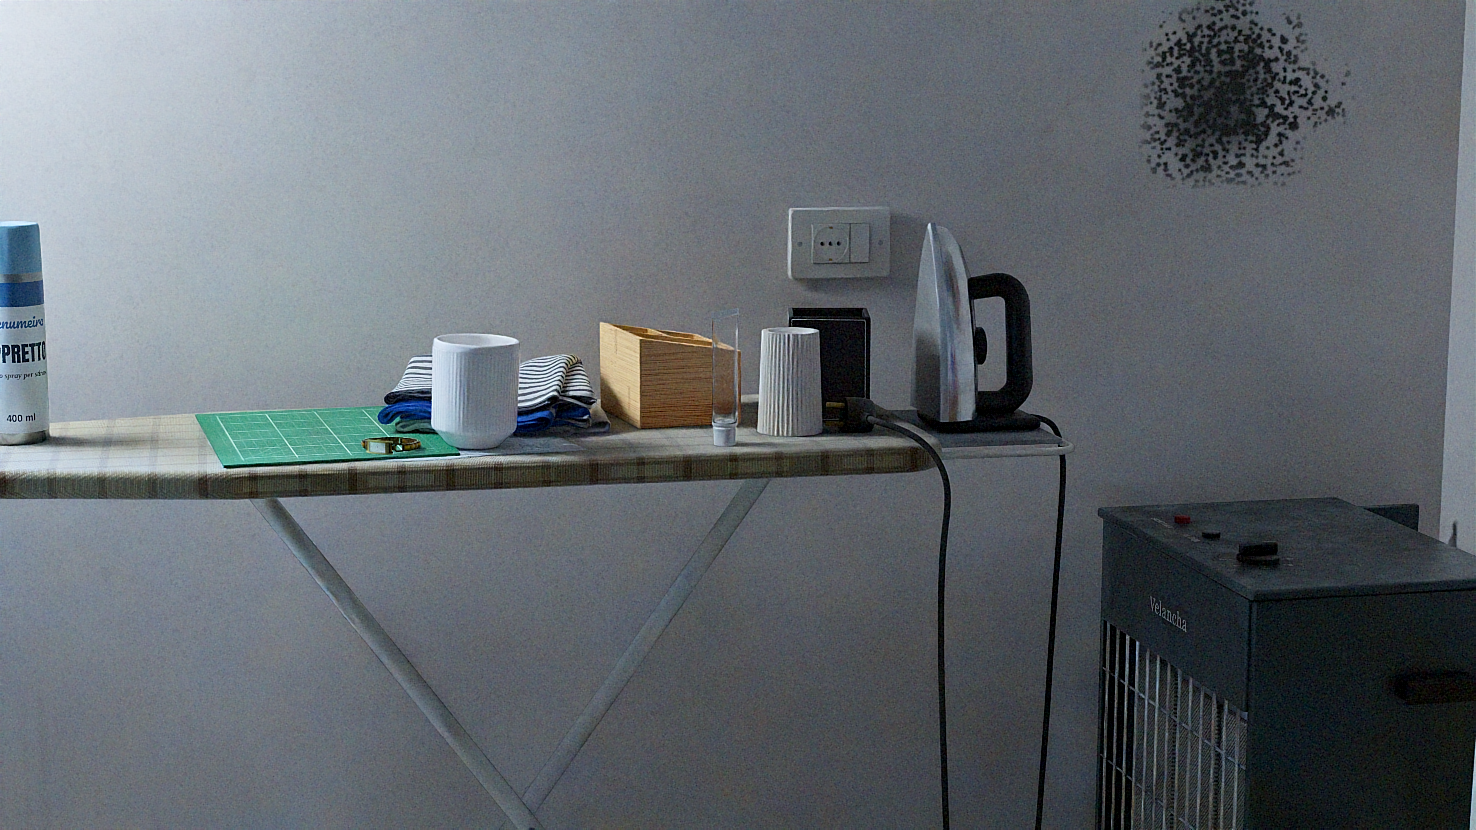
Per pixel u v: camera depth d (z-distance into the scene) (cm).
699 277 268.4
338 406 262.0
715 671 276.1
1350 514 275.8
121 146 252.8
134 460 225.3
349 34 256.0
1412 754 246.1
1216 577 247.1
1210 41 277.0
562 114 262.3
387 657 240.3
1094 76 274.7
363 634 239.7
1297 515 275.2
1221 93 278.3
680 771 277.1
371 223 259.7
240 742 265.5
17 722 259.9
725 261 268.8
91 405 256.3
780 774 279.8
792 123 268.0
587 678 272.9
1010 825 287.2
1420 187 285.6
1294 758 243.2
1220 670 247.7
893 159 271.1
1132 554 270.3
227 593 262.6
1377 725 244.7
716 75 265.3
